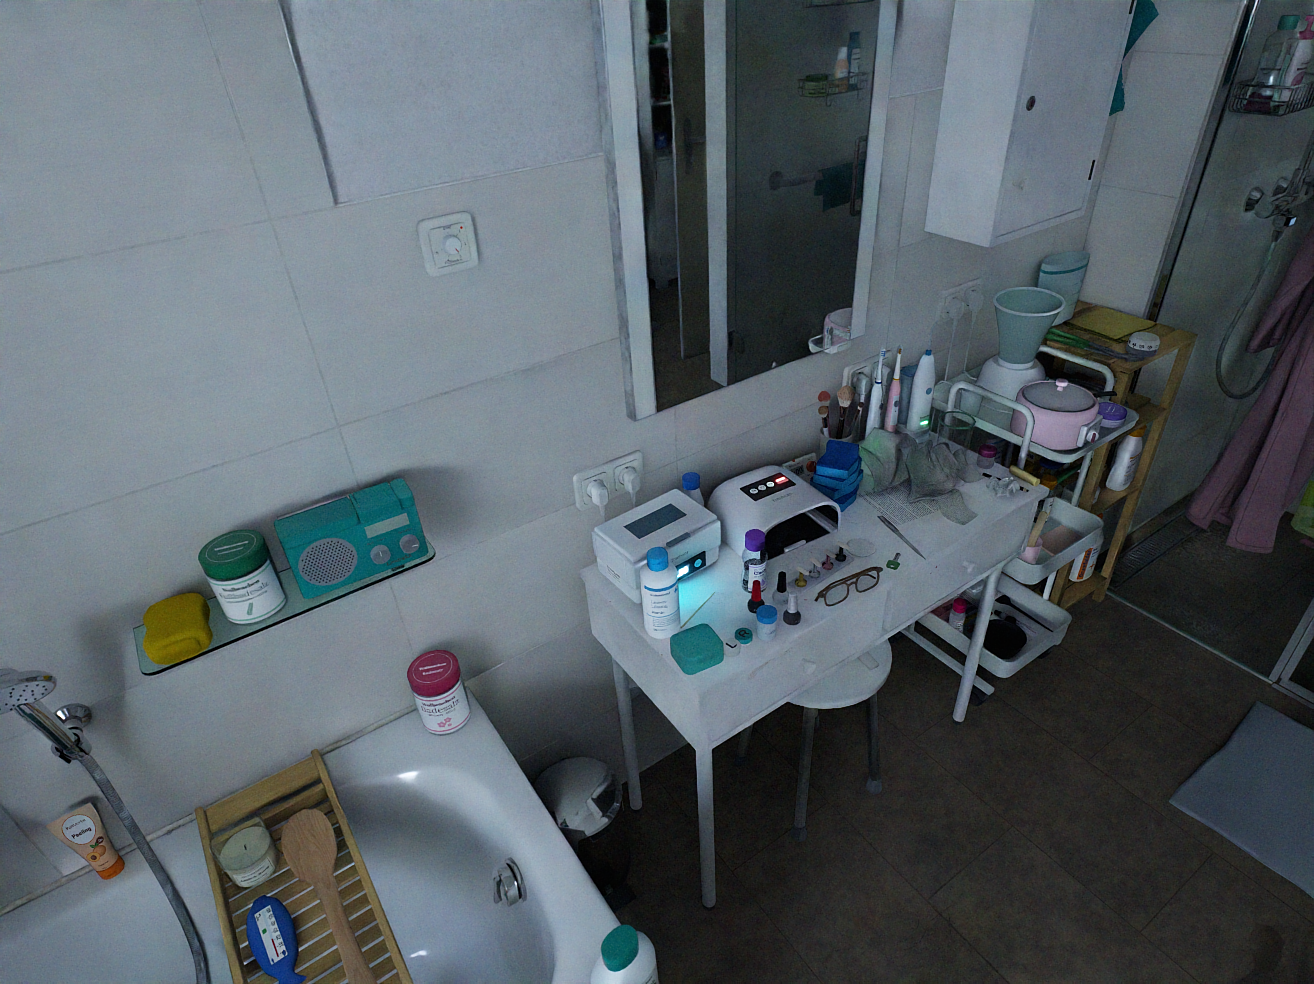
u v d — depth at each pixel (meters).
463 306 1.185
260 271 1.008
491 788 1.328
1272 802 1.842
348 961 1.072
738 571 1.478
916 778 1.954
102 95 0.846
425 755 1.390
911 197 1.637
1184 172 1.846
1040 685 2.172
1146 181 1.920
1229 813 1.823
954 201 1.616
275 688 1.296
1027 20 1.369
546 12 1.074
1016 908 1.680
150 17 0.840
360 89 0.989
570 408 1.382
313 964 1.097
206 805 1.321
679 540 1.389
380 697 1.430
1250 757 1.940
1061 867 1.749
